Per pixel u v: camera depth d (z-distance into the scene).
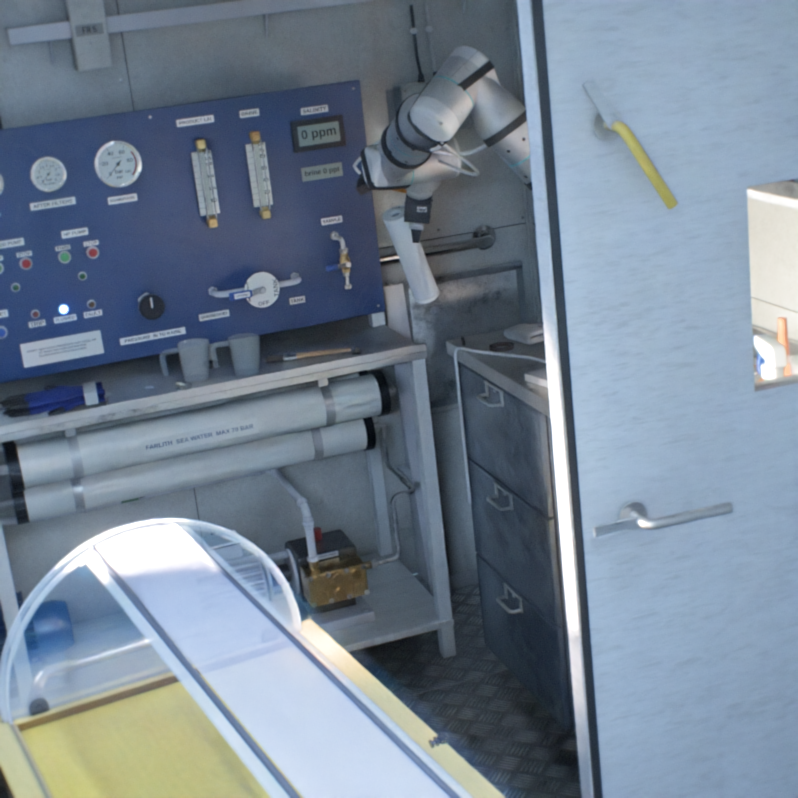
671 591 2.190
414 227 3.452
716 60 1.992
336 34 4.047
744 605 2.235
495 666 3.914
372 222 3.934
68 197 3.659
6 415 3.573
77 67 3.775
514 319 4.411
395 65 4.123
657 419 2.108
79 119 3.621
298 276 3.855
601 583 2.151
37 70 3.815
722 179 2.040
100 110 3.892
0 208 3.612
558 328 2.021
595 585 2.149
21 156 3.598
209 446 3.743
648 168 1.937
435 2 4.115
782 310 3.142
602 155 1.979
